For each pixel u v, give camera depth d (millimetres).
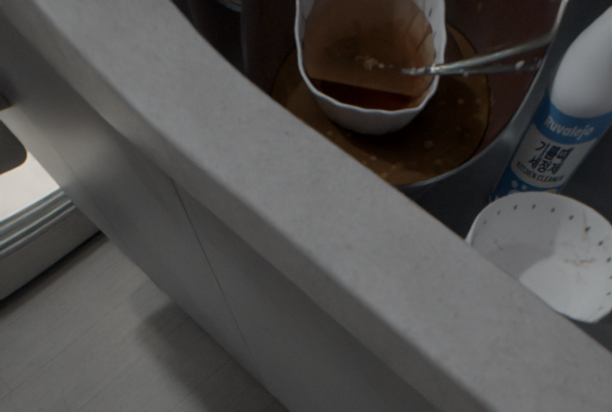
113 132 407
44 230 1143
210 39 520
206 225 405
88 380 1129
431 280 236
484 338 225
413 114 371
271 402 1114
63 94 444
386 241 243
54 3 288
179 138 266
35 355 1150
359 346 338
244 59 398
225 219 298
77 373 1135
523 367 220
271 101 276
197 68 283
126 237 861
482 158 553
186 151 264
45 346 1158
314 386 574
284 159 261
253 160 261
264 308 470
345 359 389
